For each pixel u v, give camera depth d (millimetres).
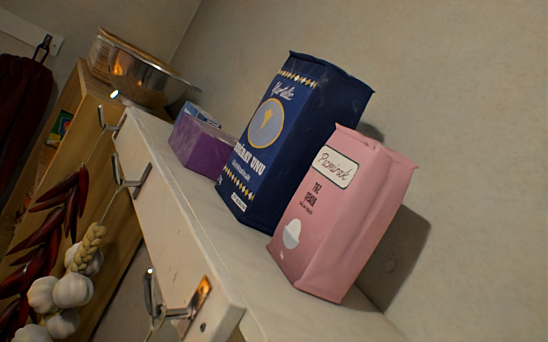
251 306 390
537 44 540
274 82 681
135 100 1286
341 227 474
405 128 661
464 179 548
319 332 413
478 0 644
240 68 1259
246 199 611
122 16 1811
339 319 469
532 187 478
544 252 444
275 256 532
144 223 620
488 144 541
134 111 997
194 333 404
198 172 752
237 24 1421
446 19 681
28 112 1711
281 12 1183
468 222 522
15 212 1852
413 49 714
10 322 1000
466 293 491
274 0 1254
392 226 609
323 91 590
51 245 971
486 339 455
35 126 1744
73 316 715
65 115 1731
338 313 484
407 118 665
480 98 576
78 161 1194
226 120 1196
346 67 844
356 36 858
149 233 590
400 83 707
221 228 547
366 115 743
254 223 612
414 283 547
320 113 595
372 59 789
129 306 1230
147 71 1231
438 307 510
